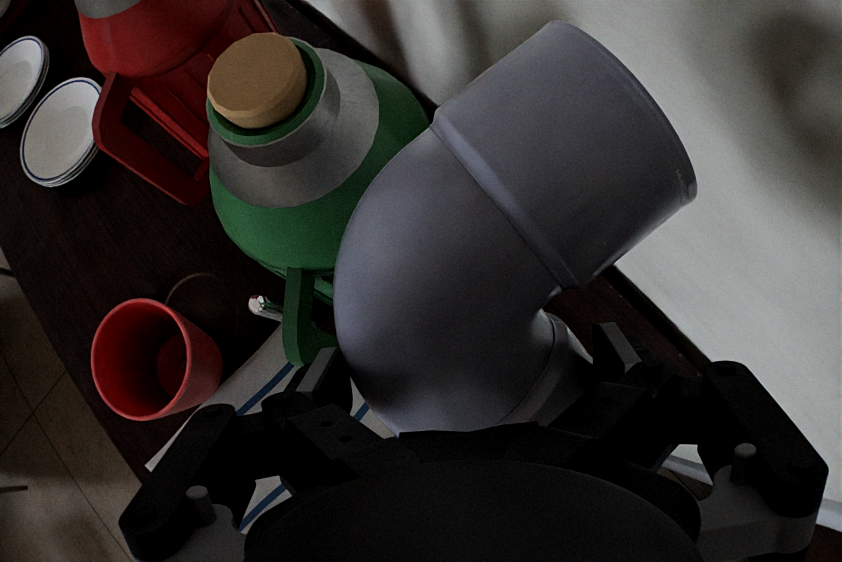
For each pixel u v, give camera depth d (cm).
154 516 10.1
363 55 64.3
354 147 25.7
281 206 26.1
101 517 139.1
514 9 31.6
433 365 16.1
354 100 25.8
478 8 34.9
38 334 152.2
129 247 59.1
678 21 21.6
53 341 58.2
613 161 14.3
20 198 62.8
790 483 8.9
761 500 9.6
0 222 62.6
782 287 30.7
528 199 14.5
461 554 5.3
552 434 10.7
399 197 15.7
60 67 66.3
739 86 21.7
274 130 23.0
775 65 18.9
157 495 10.9
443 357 16.0
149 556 9.7
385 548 5.5
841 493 43.9
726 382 13.1
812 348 32.3
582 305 52.7
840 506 44.9
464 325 15.8
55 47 67.4
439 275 15.3
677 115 27.4
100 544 137.6
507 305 15.9
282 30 62.3
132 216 59.8
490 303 15.7
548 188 14.4
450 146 15.5
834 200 21.4
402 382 16.5
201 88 38.1
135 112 62.7
